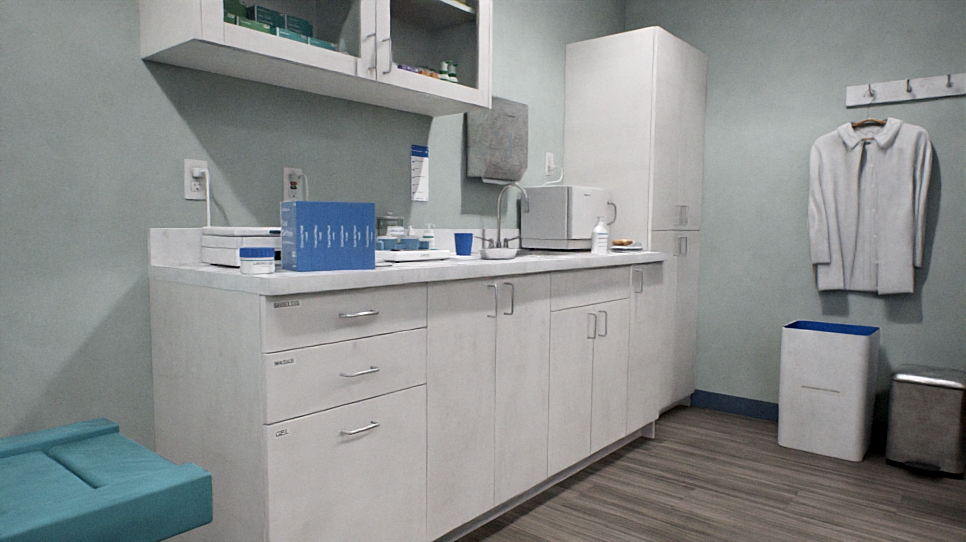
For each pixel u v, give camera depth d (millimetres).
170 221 1759
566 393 2343
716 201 3425
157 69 1707
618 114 3066
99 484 1113
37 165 1510
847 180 2992
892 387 2668
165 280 1655
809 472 2617
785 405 2901
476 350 1920
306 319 1441
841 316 3072
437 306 1774
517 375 2094
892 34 2870
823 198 3026
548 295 2208
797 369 2856
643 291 2795
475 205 2764
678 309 3312
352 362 1552
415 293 1704
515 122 2734
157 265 1696
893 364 2946
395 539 1704
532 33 3007
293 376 1423
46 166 1524
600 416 2559
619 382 2670
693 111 3301
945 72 2755
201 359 1554
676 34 3510
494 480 2034
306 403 1455
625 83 3033
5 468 1171
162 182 1735
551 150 3194
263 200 1975
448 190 2625
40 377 1542
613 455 2792
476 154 2649
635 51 2990
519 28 2927
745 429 3169
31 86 1491
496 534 2068
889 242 2872
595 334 2415
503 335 2021
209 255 1690
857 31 2956
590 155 3179
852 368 2714
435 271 1727
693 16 3443
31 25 1483
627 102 3032
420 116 2474
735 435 3076
